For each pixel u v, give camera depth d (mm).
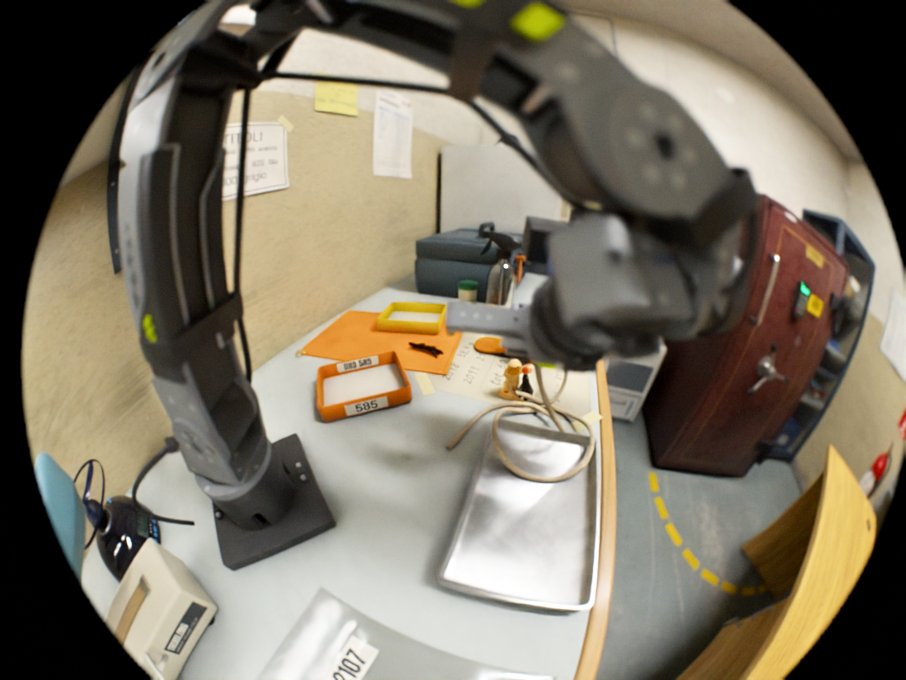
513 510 254
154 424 229
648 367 1350
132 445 180
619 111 54
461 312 208
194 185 76
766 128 441
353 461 298
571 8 511
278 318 483
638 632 561
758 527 757
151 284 67
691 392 1045
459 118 951
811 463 766
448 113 851
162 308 77
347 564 194
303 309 546
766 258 557
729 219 68
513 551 216
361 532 226
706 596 581
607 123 57
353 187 572
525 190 867
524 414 381
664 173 65
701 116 691
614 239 92
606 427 359
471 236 781
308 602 153
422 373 453
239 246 128
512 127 1175
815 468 702
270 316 461
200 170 75
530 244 213
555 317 149
